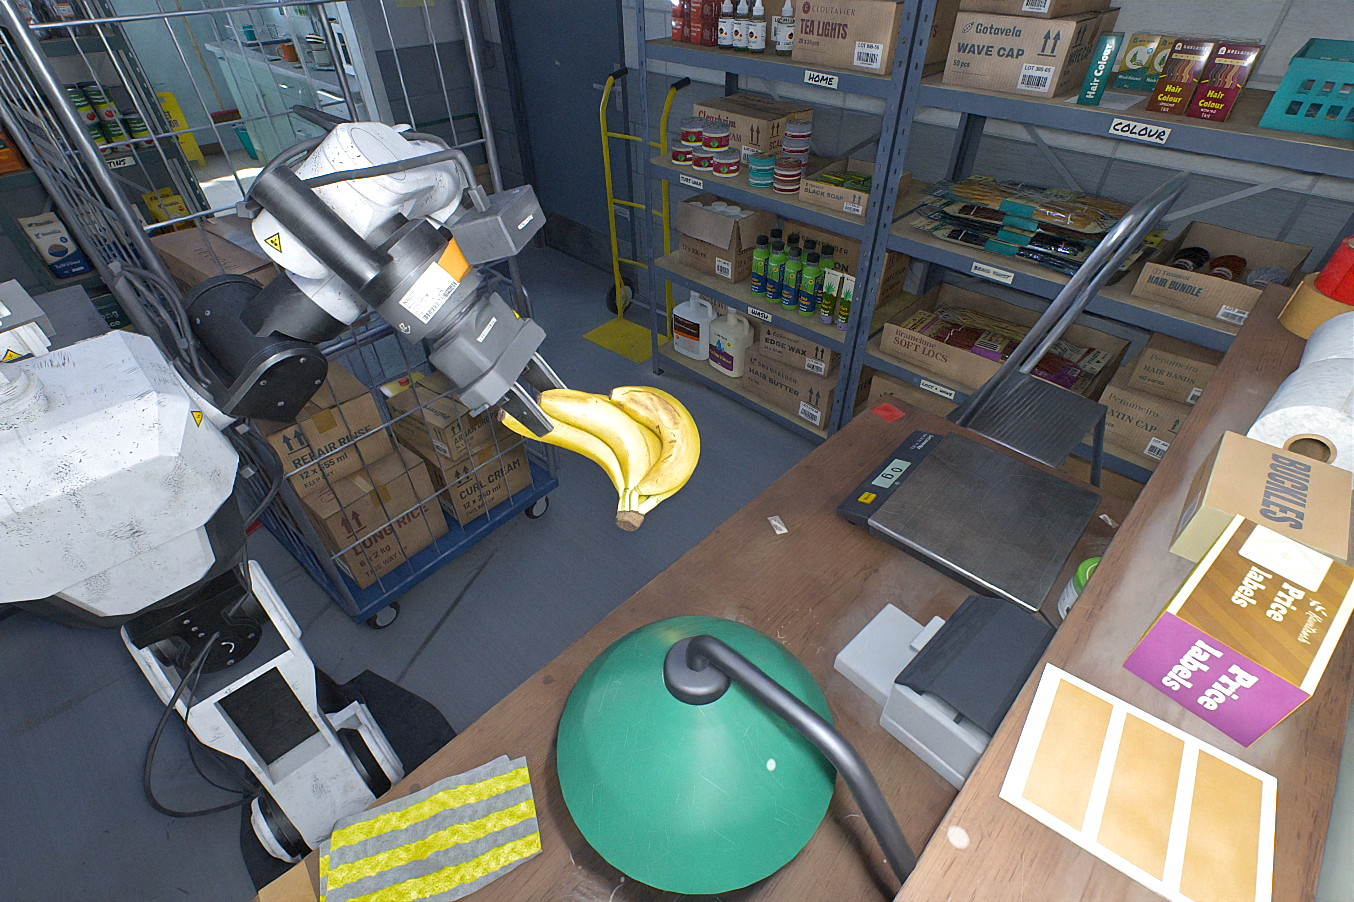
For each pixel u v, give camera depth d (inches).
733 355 105.68
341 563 73.23
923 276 93.28
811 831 15.66
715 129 85.86
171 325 28.71
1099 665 16.09
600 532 88.63
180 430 26.39
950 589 37.21
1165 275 58.36
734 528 40.98
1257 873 12.54
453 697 70.16
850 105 89.14
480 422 77.06
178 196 108.03
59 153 44.99
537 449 102.37
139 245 43.11
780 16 78.57
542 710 31.73
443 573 83.31
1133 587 17.92
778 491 43.56
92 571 26.56
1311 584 15.05
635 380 117.21
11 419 23.60
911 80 63.52
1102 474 71.82
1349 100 46.42
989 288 87.78
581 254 154.71
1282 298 31.03
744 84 99.18
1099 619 17.13
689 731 14.98
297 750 38.93
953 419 56.95
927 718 27.89
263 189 18.05
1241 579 15.17
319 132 167.91
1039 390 60.55
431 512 76.49
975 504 40.17
